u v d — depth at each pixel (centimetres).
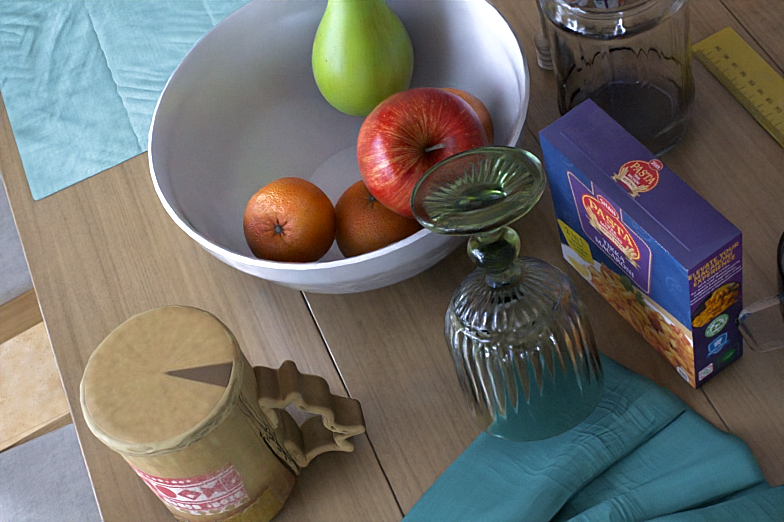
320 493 80.4
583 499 76.2
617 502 73.3
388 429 81.9
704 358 76.4
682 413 77.8
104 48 107.2
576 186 75.5
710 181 86.8
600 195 72.9
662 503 73.2
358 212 82.3
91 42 108.0
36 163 101.6
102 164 100.0
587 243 79.9
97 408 71.7
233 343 72.1
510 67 85.1
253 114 93.4
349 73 87.0
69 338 91.5
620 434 77.0
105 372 72.9
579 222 78.9
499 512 74.5
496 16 84.8
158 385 71.6
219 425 71.0
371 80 87.2
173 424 70.0
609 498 75.9
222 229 87.3
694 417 77.6
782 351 78.8
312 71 94.3
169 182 85.1
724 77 91.0
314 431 80.4
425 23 90.9
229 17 90.3
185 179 87.3
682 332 74.5
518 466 78.4
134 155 99.8
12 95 106.6
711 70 91.6
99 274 94.1
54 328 92.3
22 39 110.1
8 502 119.6
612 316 82.8
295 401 74.6
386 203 78.3
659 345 79.5
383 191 77.3
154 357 72.7
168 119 87.6
